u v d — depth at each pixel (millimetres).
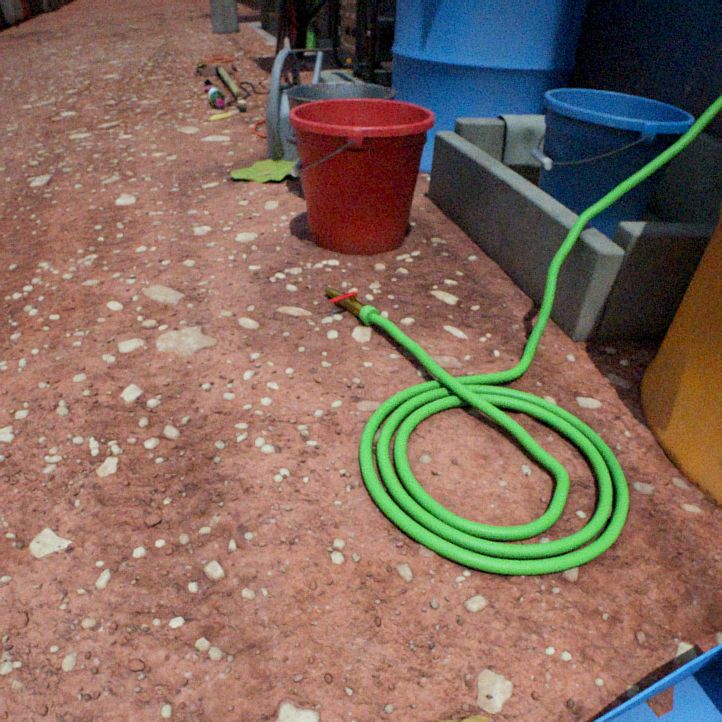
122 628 588
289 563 629
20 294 1067
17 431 777
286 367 855
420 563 630
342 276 1043
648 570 621
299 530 656
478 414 782
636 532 656
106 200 1406
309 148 947
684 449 700
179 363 871
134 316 982
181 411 798
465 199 1136
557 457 736
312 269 1069
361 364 856
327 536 652
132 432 772
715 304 603
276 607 598
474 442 745
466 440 747
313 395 807
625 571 621
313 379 833
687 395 676
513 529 633
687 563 623
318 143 923
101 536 660
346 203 1003
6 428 789
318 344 894
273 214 1263
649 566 625
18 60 3827
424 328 931
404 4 1217
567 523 666
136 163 1619
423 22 1194
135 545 655
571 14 1134
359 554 637
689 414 678
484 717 495
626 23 1171
